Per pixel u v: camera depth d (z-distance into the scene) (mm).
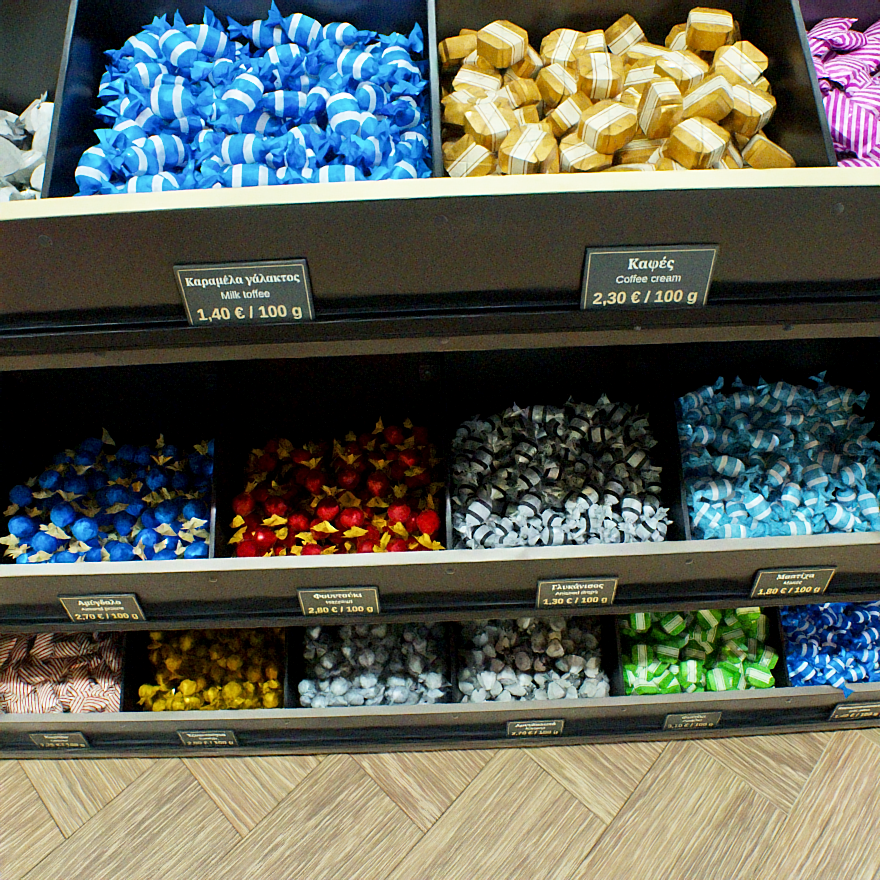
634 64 426
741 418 684
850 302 401
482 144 384
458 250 383
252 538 656
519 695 916
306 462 676
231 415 694
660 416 683
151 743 919
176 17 428
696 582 652
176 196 362
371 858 893
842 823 899
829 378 710
